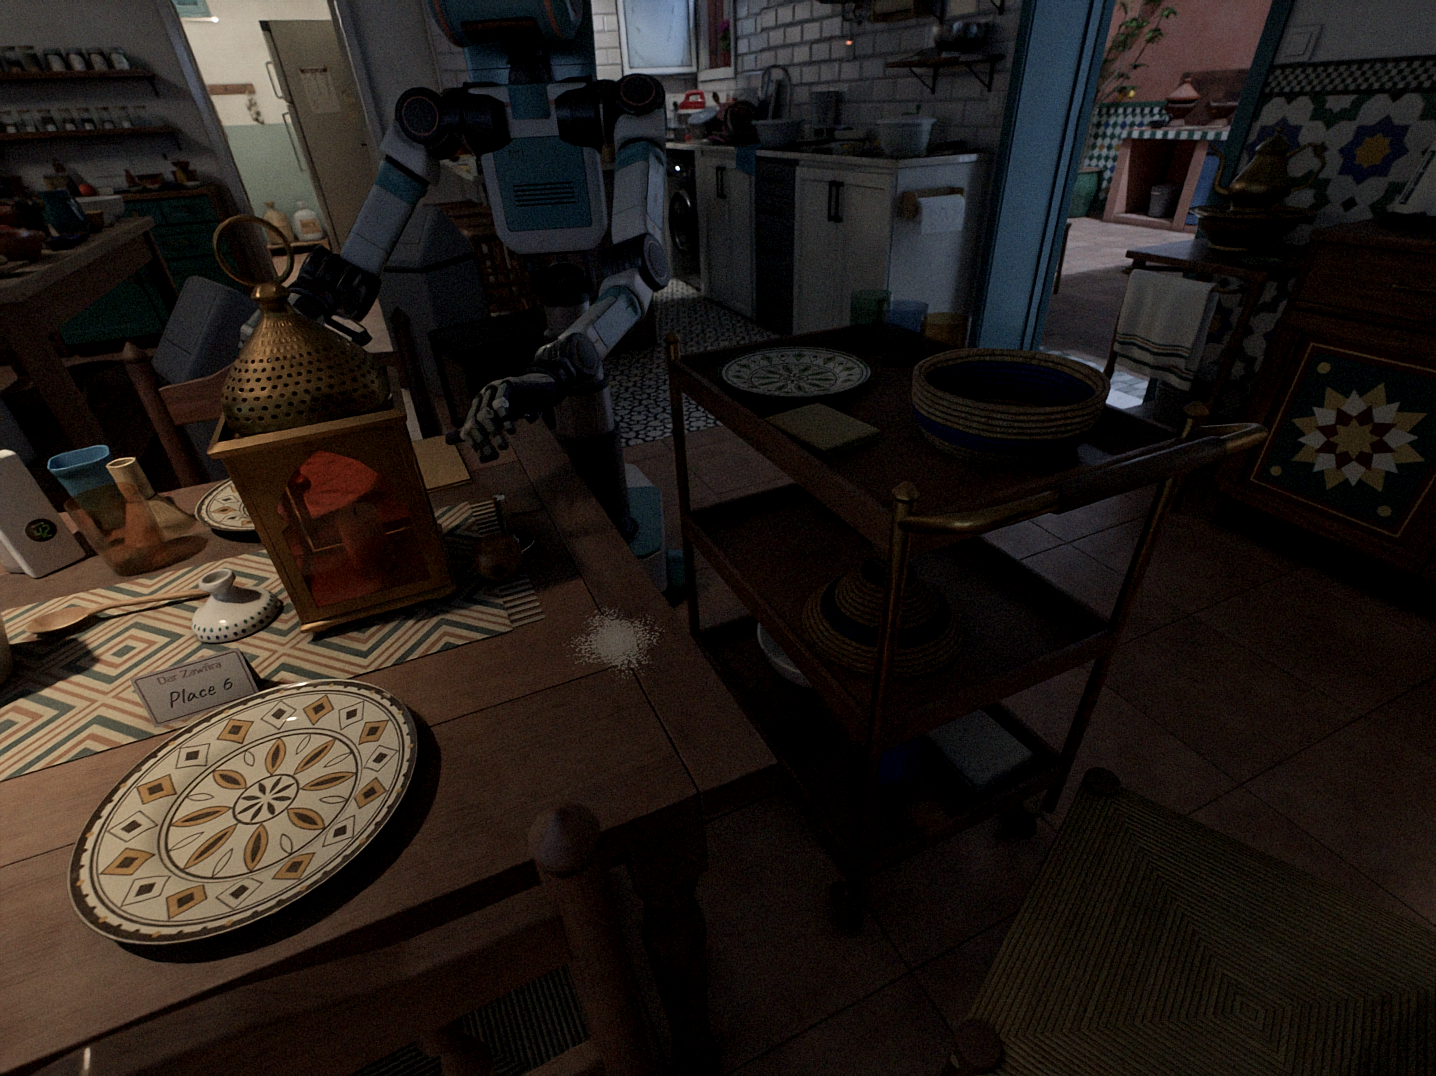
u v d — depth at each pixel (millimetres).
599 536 858
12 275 2075
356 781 547
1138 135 6343
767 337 4030
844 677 974
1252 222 1916
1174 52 6449
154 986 429
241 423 598
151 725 616
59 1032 410
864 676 973
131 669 681
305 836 507
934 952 1132
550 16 1110
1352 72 1871
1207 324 1932
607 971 387
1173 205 6493
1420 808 1313
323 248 1023
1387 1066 613
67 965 442
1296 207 2024
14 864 505
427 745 587
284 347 602
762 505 1381
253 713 600
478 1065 400
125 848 493
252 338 603
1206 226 2015
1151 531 890
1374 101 1847
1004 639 1025
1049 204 3116
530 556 827
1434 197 1586
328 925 458
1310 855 1243
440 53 4645
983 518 602
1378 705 1529
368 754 560
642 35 5011
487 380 2750
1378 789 1351
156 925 442
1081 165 7006
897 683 959
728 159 4043
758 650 1475
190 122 4296
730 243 4328
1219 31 6090
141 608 767
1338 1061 618
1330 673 1616
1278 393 1883
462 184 5101
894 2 3116
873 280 3173
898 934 1159
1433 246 1522
